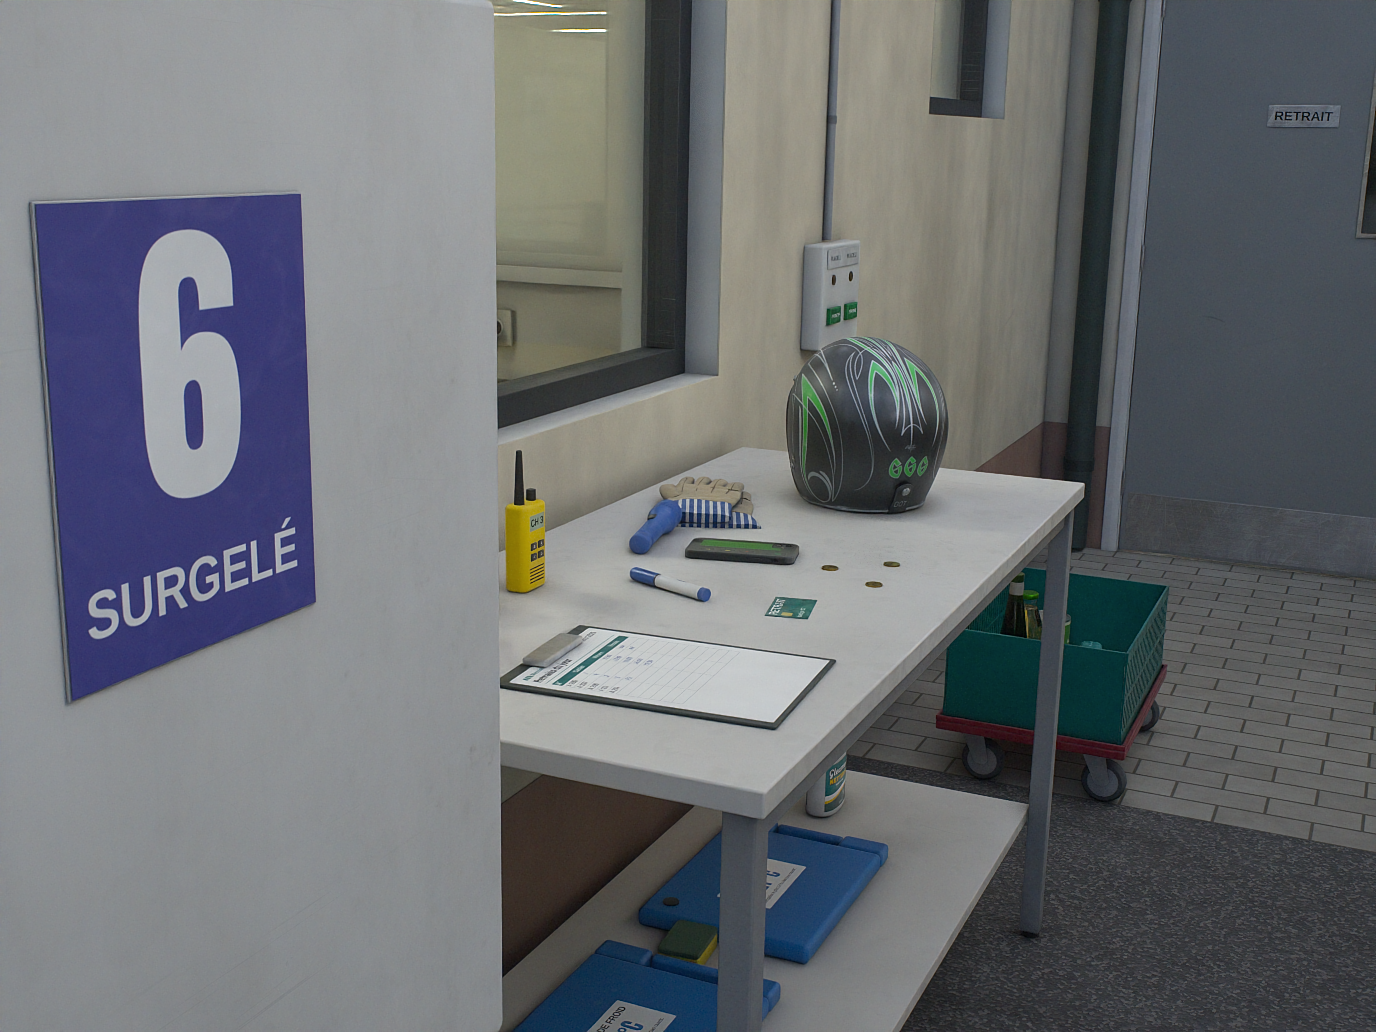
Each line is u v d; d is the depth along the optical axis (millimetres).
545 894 2550
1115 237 5504
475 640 929
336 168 761
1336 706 4178
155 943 706
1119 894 3110
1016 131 4857
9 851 623
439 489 875
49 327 608
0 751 613
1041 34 5011
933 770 3702
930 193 4089
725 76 2834
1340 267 5228
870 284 3723
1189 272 5430
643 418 2685
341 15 751
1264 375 5396
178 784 708
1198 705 4165
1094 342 5504
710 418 2947
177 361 674
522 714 1613
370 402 807
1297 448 5399
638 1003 2164
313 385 764
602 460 2563
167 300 664
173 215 662
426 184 831
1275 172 5252
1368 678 4403
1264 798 3580
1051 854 3278
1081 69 5439
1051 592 2778
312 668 789
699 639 1863
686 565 2182
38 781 633
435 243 844
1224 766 3760
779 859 2603
